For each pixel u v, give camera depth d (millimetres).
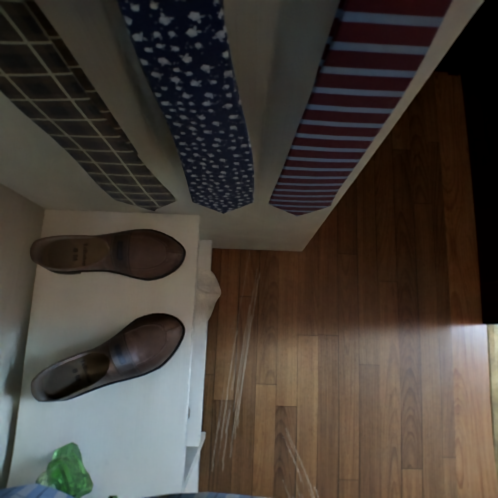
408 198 1165
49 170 569
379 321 1094
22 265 740
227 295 1107
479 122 1126
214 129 315
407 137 1204
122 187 461
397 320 1094
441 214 1156
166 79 248
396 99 263
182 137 336
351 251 1133
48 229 764
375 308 1101
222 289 1110
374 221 1151
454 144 1201
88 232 763
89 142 348
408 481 1011
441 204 1162
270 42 292
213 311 1098
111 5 260
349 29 199
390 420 1042
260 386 1059
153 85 256
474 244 1138
